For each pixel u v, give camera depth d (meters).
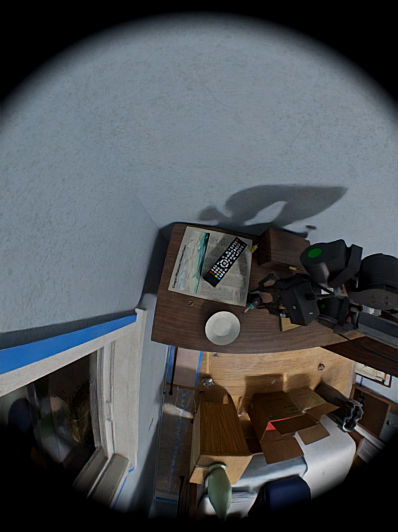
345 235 0.238
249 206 0.276
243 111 0.079
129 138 0.123
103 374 0.244
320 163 0.107
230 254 0.336
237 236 0.377
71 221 0.120
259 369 0.876
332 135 0.061
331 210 0.185
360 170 0.075
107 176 0.160
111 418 0.192
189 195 0.274
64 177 0.086
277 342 0.278
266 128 0.093
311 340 0.269
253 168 0.168
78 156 0.090
